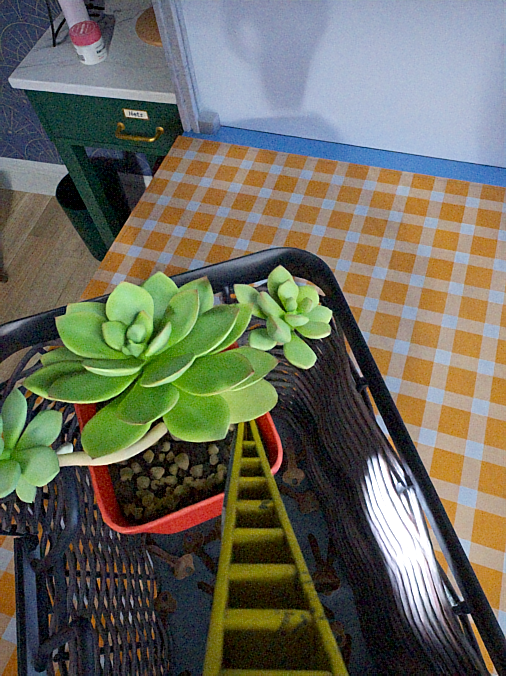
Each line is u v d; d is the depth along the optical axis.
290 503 0.551
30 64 1.079
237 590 0.082
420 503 0.342
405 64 0.710
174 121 1.057
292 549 0.087
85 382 0.144
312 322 0.171
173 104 1.022
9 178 2.026
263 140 0.874
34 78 1.052
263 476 0.118
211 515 0.198
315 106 0.811
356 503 0.433
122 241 0.784
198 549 0.531
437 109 0.749
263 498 0.114
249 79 0.809
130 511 0.167
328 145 0.853
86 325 0.156
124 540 0.498
